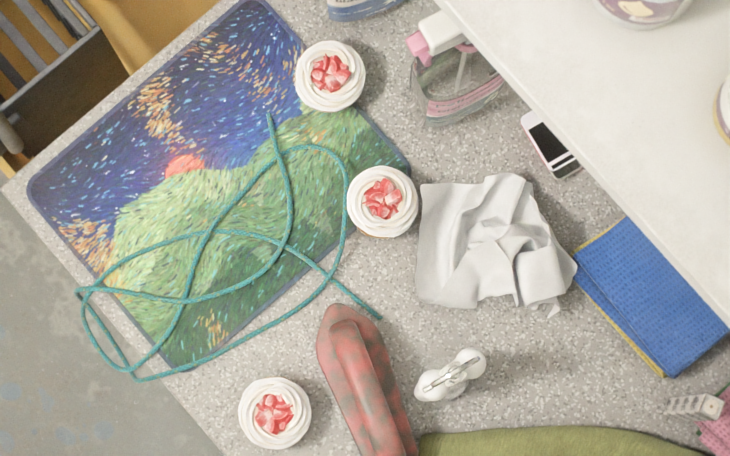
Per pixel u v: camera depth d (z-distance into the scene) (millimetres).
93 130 1457
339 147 1452
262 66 1463
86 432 2318
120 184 1450
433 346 1430
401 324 1433
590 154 915
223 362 1431
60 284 2348
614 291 1403
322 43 1422
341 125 1454
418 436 1420
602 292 1405
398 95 1462
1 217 2362
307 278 1440
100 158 1453
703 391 1422
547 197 1447
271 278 1436
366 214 1392
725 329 1396
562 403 1422
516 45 924
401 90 1462
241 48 1465
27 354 2335
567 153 1440
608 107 918
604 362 1426
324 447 1420
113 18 2310
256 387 1388
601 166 914
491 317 1433
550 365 1427
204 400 1427
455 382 1311
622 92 920
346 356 1347
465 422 1421
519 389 1424
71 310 2343
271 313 1436
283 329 1434
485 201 1435
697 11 925
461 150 1454
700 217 909
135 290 1436
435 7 1472
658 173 913
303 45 1465
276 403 1378
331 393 1426
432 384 1259
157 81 1462
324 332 1397
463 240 1440
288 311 1436
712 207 910
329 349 1395
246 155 1452
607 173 913
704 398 1262
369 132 1453
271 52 1464
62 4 1899
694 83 920
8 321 2342
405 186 1404
